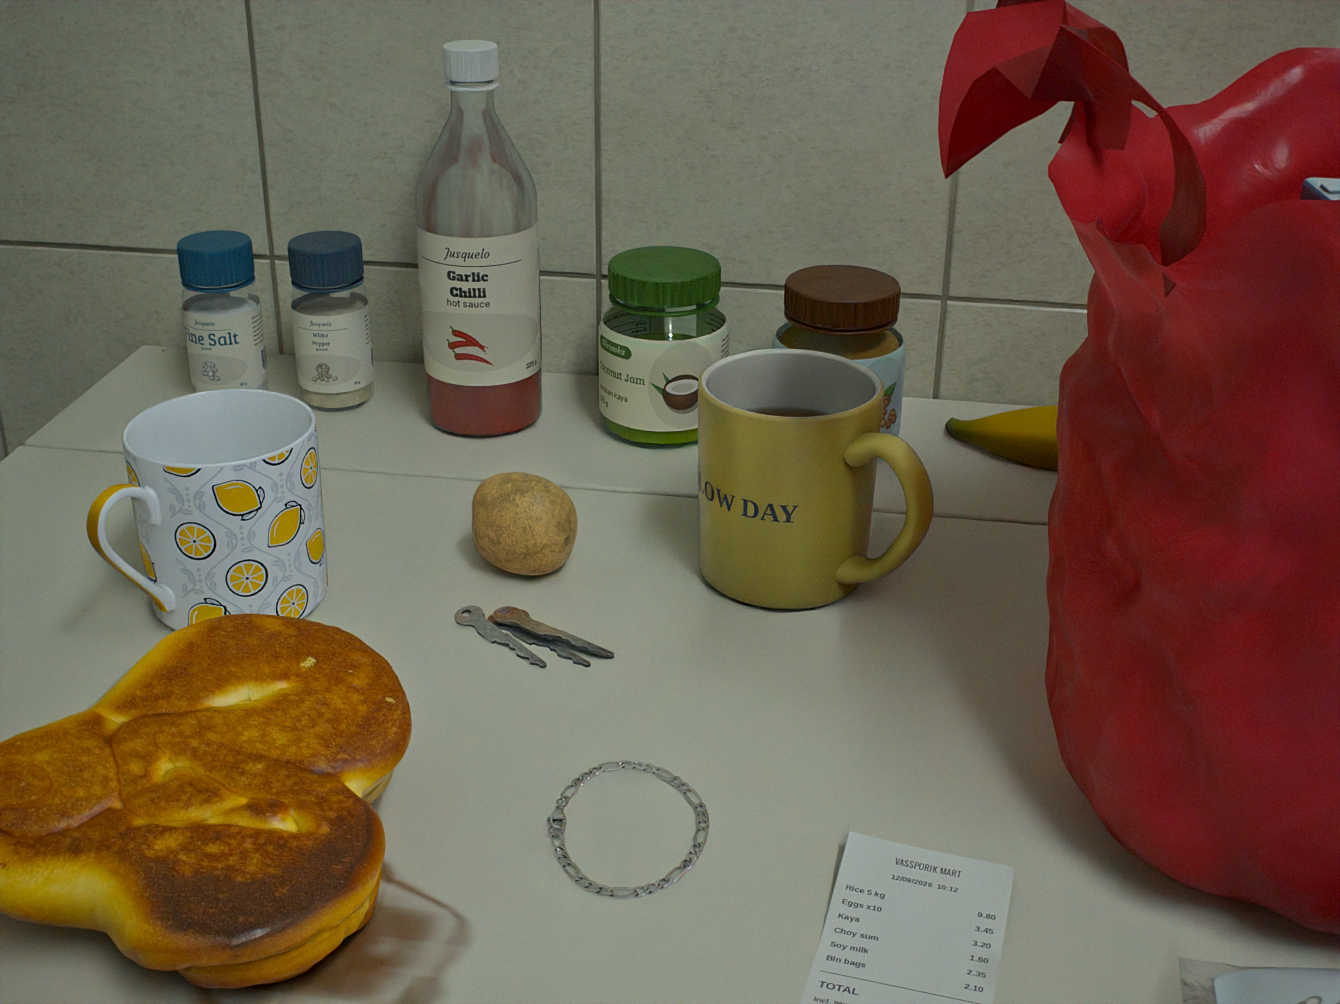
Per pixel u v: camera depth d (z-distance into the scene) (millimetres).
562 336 957
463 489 822
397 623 704
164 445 710
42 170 959
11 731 626
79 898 491
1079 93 479
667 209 913
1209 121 636
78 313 998
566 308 949
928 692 660
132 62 921
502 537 721
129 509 797
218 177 945
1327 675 471
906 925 531
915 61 857
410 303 962
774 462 680
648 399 851
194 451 723
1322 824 492
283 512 673
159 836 502
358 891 497
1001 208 885
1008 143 869
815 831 579
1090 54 461
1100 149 590
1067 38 465
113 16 910
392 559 755
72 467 839
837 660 682
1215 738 498
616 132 898
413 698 652
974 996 505
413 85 903
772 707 649
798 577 706
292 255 872
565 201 920
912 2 844
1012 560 762
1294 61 637
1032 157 870
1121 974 515
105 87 930
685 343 839
